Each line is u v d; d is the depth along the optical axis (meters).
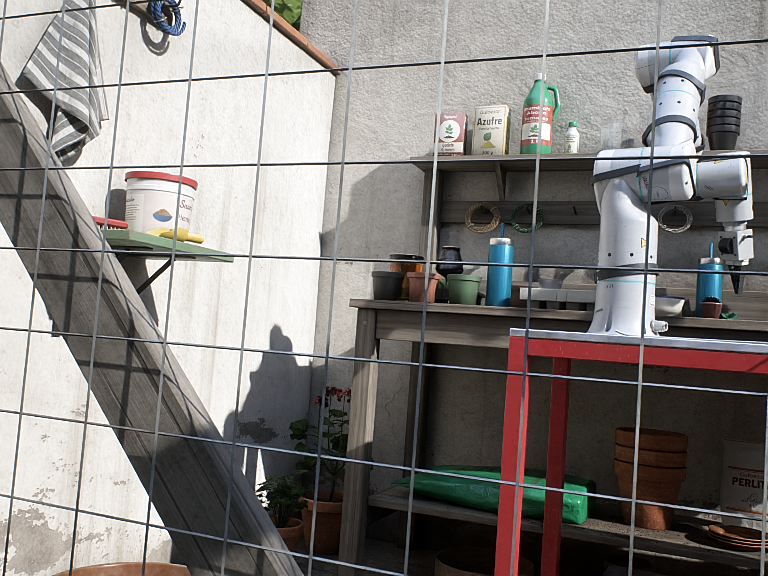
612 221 1.666
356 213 2.977
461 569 2.434
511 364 1.555
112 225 1.672
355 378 2.285
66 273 0.469
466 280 2.235
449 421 2.766
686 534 2.119
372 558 2.571
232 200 2.414
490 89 2.821
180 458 0.426
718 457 2.430
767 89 2.475
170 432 0.430
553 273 2.675
